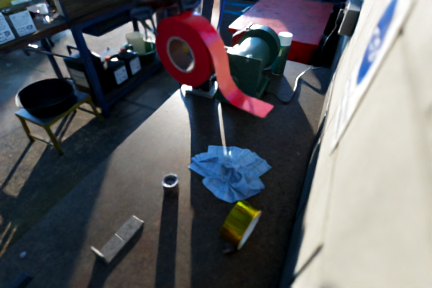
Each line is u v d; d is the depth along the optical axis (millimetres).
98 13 1848
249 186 678
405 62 246
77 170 1858
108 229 619
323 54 2391
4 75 2775
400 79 237
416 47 226
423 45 212
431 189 136
